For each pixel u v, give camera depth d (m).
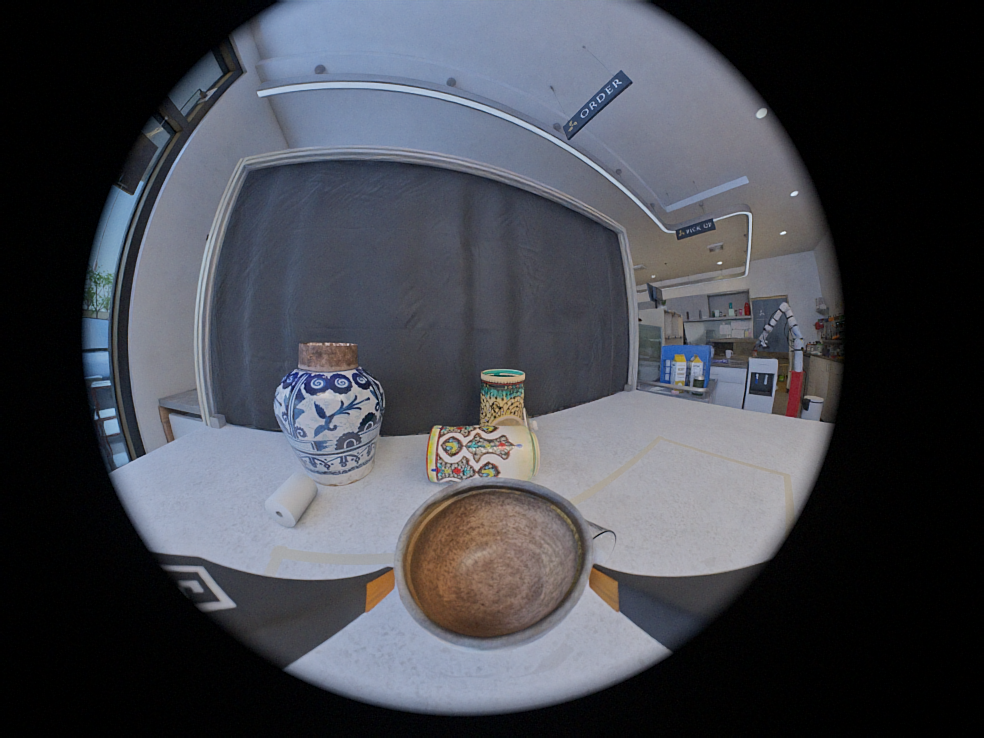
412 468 0.371
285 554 0.106
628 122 0.734
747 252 1.118
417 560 0.062
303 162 0.412
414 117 0.928
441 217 0.582
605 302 0.815
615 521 0.178
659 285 4.004
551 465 0.367
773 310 1.197
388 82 0.515
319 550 0.134
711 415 0.366
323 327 0.480
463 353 0.596
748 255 1.158
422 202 0.564
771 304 1.232
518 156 1.320
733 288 2.059
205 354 0.311
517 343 0.664
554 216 0.736
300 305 0.451
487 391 0.478
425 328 0.567
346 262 0.505
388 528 0.204
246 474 0.209
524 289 0.672
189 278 0.412
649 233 2.065
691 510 0.128
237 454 0.248
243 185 0.351
